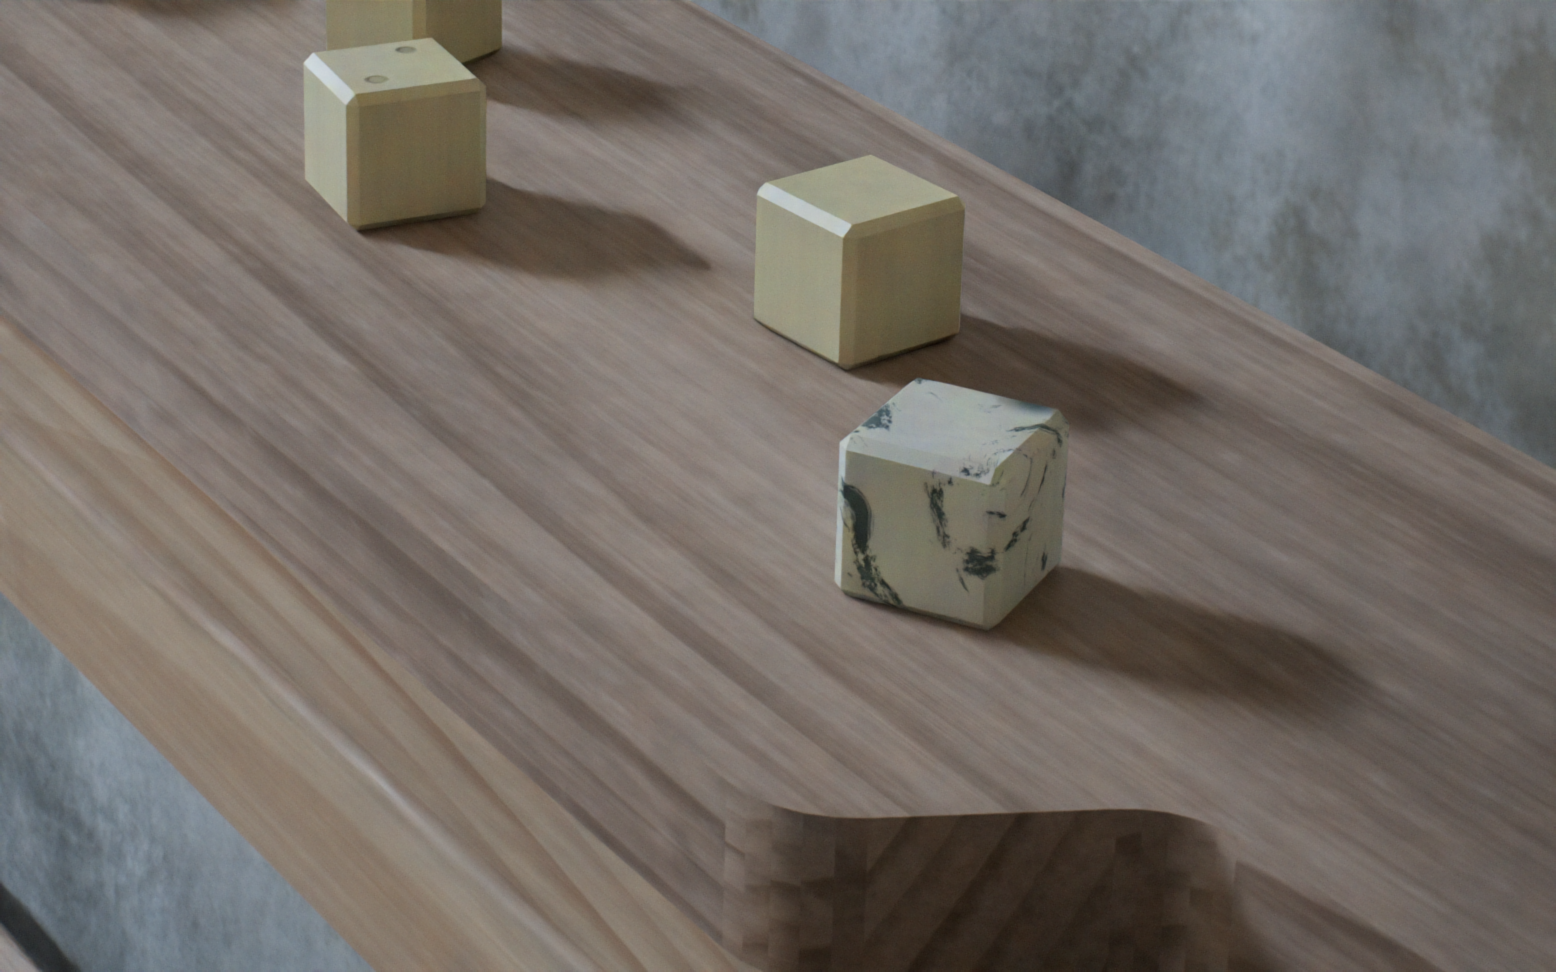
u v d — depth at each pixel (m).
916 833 0.322
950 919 0.326
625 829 0.343
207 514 0.404
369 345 0.405
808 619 0.353
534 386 0.397
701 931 0.334
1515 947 0.306
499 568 0.360
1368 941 0.309
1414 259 0.435
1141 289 0.424
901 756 0.331
